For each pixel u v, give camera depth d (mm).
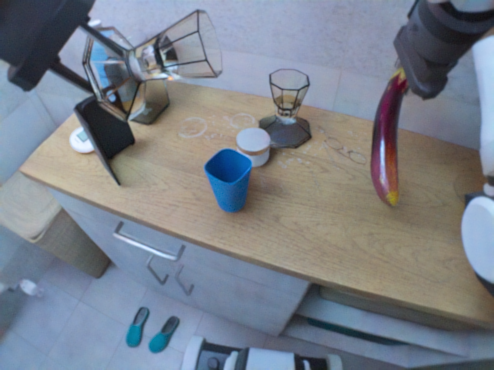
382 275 415
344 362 1053
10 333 1131
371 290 401
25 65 219
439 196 502
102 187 545
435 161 559
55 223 908
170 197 525
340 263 433
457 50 279
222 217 495
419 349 889
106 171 571
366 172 546
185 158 585
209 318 1202
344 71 581
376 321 721
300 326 1059
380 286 404
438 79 358
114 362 1075
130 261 904
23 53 214
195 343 979
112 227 679
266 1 523
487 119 222
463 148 582
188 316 1209
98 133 535
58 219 918
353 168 553
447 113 549
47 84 993
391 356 952
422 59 333
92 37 251
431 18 263
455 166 548
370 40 507
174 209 508
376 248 445
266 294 640
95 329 1163
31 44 214
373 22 478
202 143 610
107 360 1079
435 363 765
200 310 1226
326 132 620
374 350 974
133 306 1237
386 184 381
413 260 426
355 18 486
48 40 219
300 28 543
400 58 392
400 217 478
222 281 679
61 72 253
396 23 462
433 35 276
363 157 571
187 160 581
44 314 1196
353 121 643
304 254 446
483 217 204
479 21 239
